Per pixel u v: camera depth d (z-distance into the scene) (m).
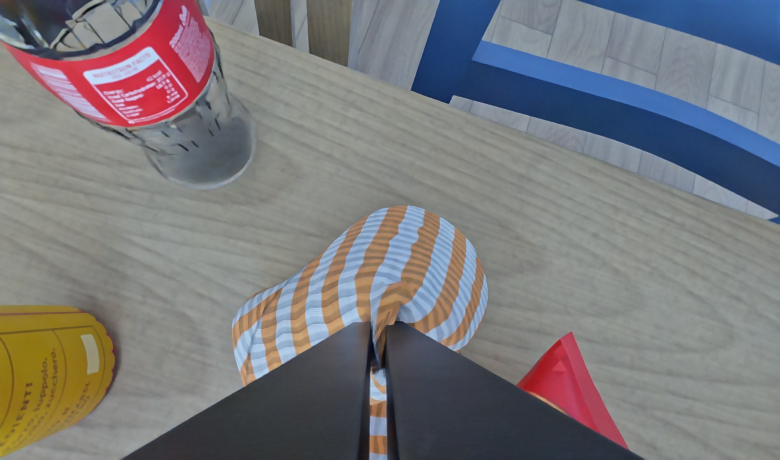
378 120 0.226
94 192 0.201
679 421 0.214
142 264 0.197
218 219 0.205
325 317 0.133
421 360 0.075
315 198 0.213
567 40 1.147
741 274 0.234
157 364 0.189
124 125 0.131
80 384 0.159
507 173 0.229
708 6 0.223
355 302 0.127
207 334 0.194
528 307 0.216
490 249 0.219
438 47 0.288
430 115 0.230
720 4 0.221
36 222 0.195
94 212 0.199
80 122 0.206
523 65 0.296
